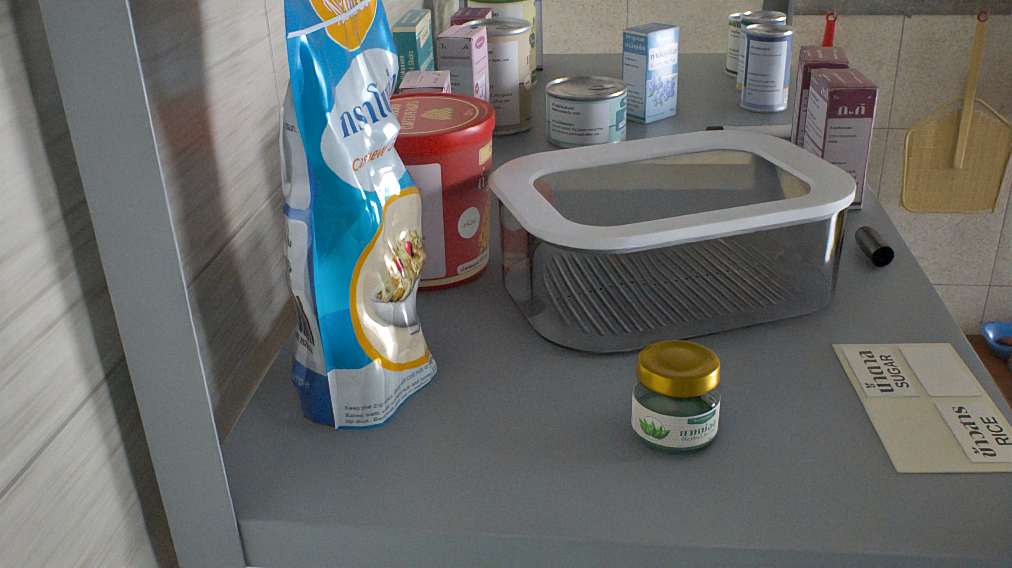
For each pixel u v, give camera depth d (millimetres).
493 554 456
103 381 435
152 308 410
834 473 481
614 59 1290
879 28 1696
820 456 494
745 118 1029
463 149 638
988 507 453
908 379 553
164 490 458
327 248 488
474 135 638
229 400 581
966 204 1774
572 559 452
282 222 668
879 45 1709
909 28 1689
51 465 395
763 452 499
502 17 1118
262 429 534
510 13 1117
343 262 494
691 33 1739
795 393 548
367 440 522
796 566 438
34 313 381
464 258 679
